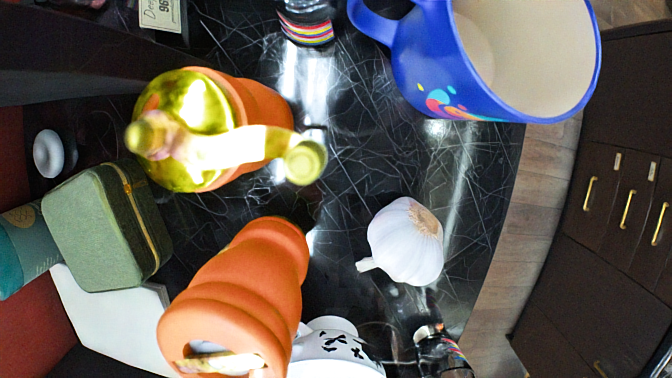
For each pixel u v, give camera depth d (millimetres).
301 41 154
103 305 233
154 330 237
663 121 436
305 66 172
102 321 243
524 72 124
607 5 716
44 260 167
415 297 219
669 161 424
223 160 73
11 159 179
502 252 1124
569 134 946
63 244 163
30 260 149
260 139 71
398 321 228
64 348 250
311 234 206
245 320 80
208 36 167
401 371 248
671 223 410
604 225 729
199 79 81
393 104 176
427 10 84
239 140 71
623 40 552
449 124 178
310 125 183
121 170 173
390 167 189
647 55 451
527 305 1194
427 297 219
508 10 113
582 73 80
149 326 236
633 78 548
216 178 91
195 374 88
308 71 173
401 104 176
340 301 223
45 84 77
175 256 219
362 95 176
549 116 82
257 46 169
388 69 170
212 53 171
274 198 199
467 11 140
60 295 241
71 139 193
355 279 216
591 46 72
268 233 146
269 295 100
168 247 208
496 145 180
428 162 186
